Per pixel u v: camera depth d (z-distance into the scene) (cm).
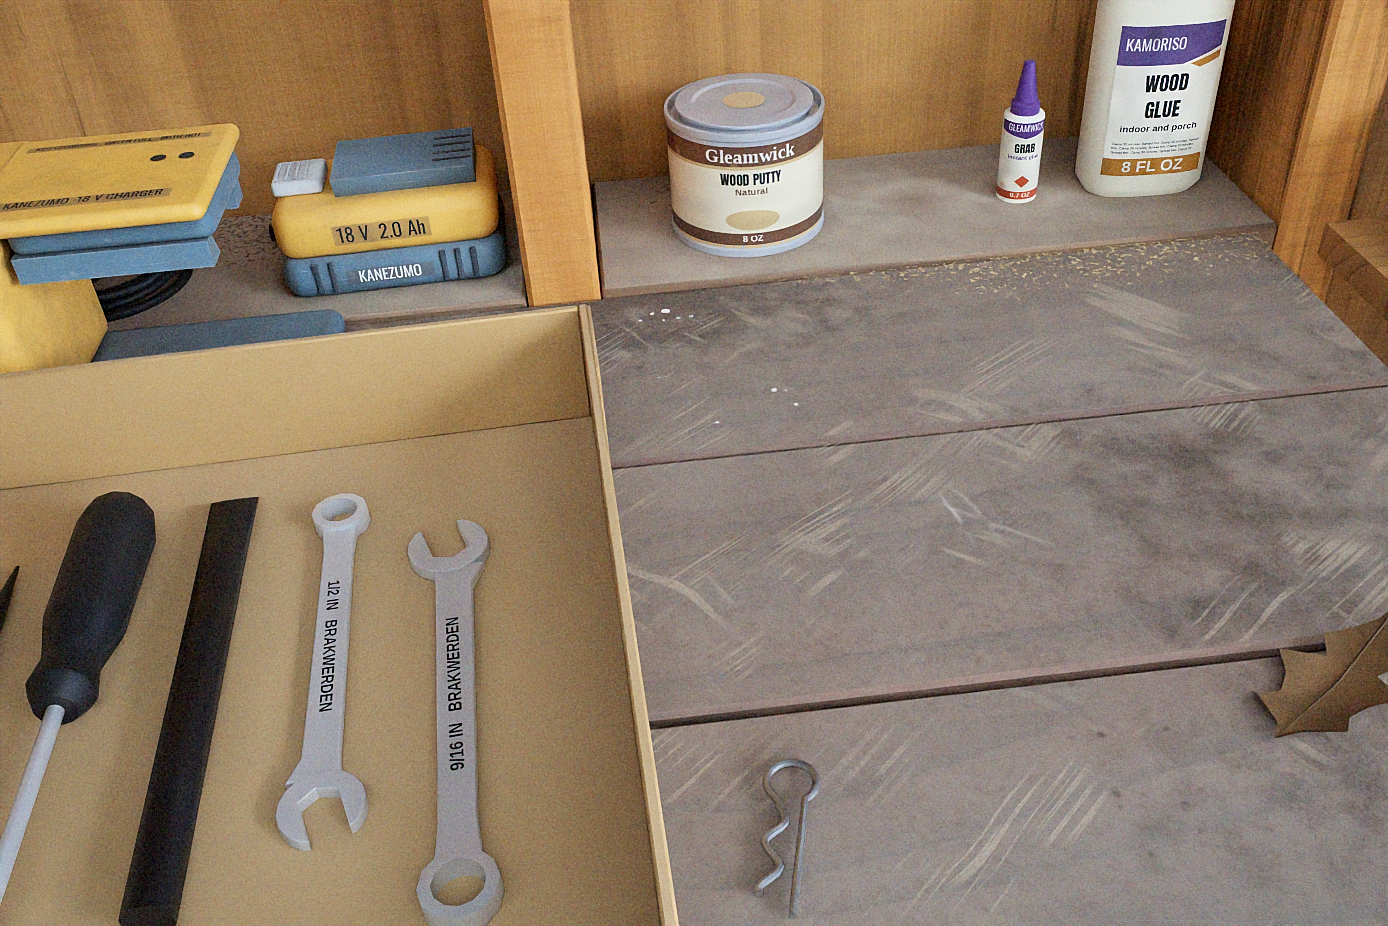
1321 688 43.0
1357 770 40.5
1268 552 48.7
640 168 78.2
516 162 62.4
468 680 44.4
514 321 54.2
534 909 37.7
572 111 61.2
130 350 62.4
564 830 39.9
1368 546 48.7
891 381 59.3
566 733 43.0
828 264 68.3
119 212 51.2
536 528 51.6
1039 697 43.6
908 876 38.4
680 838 39.9
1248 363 58.8
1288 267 65.4
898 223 71.5
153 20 70.1
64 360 58.1
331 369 54.3
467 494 53.6
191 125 73.8
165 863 38.2
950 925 37.0
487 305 67.1
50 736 42.7
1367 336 91.5
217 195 54.1
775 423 57.1
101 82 71.8
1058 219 70.8
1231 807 39.7
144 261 53.4
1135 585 47.7
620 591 40.2
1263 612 46.3
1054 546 49.7
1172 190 72.2
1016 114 70.0
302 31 71.3
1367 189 84.3
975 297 64.8
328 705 43.9
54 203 52.0
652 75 74.8
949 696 43.9
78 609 45.8
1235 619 46.1
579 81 74.6
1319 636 45.2
